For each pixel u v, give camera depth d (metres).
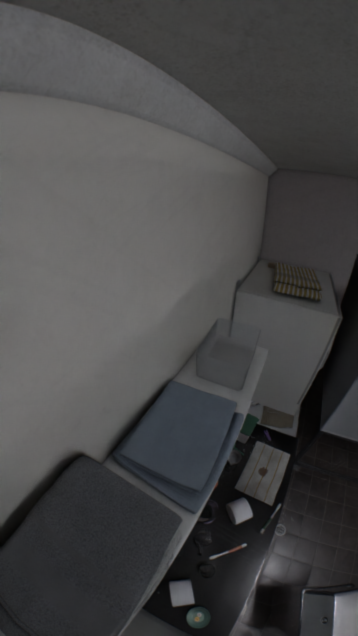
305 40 0.106
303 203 1.142
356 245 1.076
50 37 0.090
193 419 0.455
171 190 0.384
